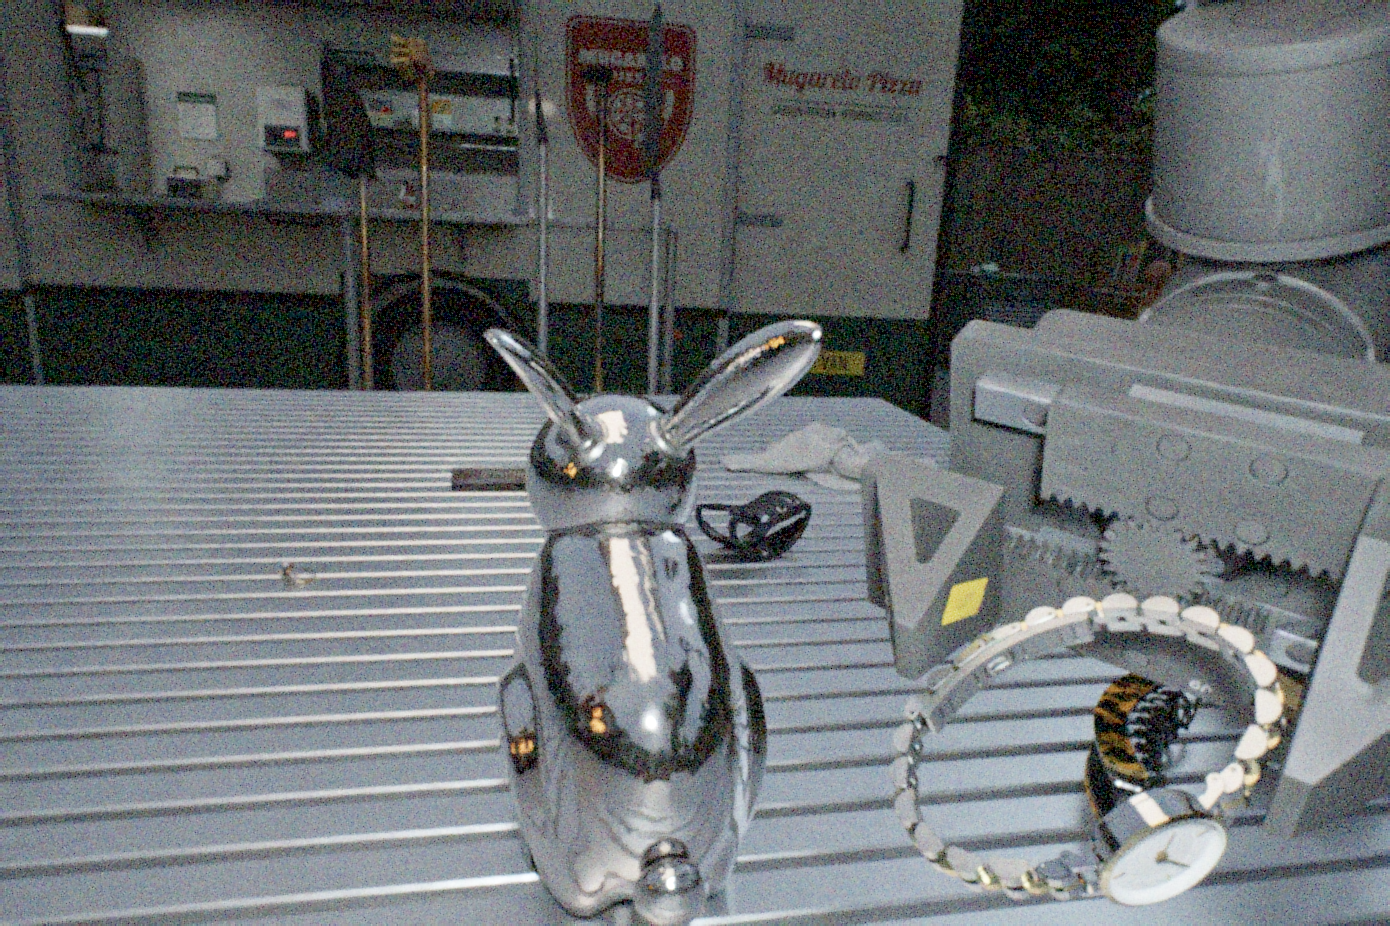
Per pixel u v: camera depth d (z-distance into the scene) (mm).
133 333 3877
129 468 904
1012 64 10829
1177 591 195
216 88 5613
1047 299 7064
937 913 371
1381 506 150
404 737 462
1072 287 8486
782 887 371
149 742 447
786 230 4332
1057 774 460
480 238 4019
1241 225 214
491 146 5964
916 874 382
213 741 450
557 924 345
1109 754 423
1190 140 214
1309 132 197
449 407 1258
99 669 516
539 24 3844
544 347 2153
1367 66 189
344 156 1932
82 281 3794
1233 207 214
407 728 471
